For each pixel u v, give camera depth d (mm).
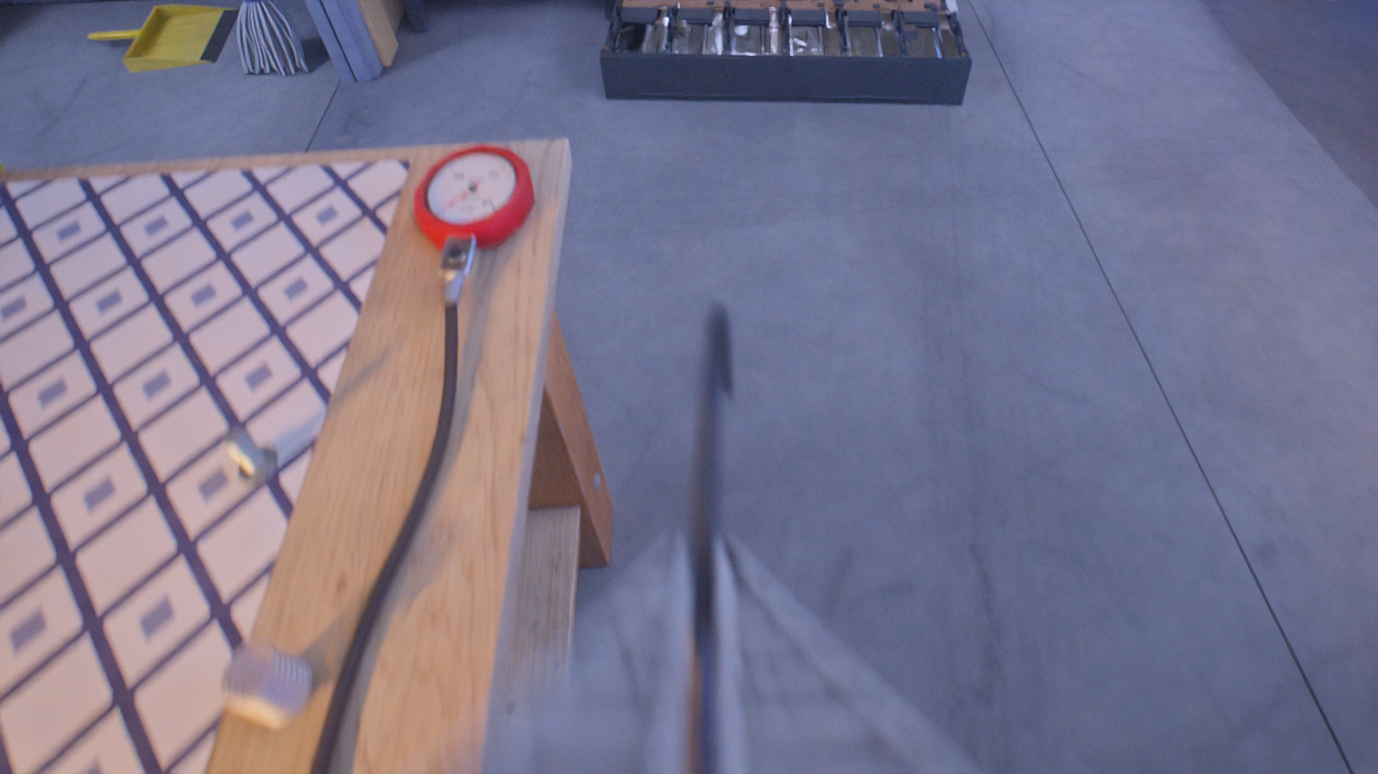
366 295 613
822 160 1883
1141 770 1046
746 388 1446
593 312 1563
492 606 456
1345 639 1160
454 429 534
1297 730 1080
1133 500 1305
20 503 495
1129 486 1322
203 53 2151
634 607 114
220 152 1881
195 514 491
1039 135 1955
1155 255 1683
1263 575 1223
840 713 87
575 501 1038
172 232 656
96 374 560
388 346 581
